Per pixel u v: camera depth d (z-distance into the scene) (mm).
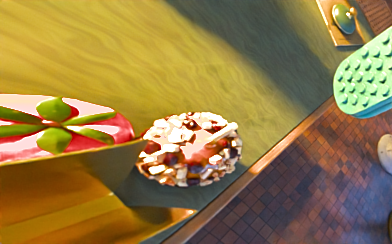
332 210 1505
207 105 332
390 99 70
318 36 539
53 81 262
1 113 218
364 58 74
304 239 1315
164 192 280
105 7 297
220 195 319
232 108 356
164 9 328
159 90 299
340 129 1729
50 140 221
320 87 505
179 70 318
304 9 525
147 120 285
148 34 309
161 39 315
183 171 241
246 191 1142
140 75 292
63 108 229
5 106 220
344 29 590
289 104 435
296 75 463
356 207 1672
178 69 317
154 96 294
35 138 220
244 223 1104
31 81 258
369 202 1788
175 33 327
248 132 366
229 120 349
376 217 1811
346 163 1695
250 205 1142
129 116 277
